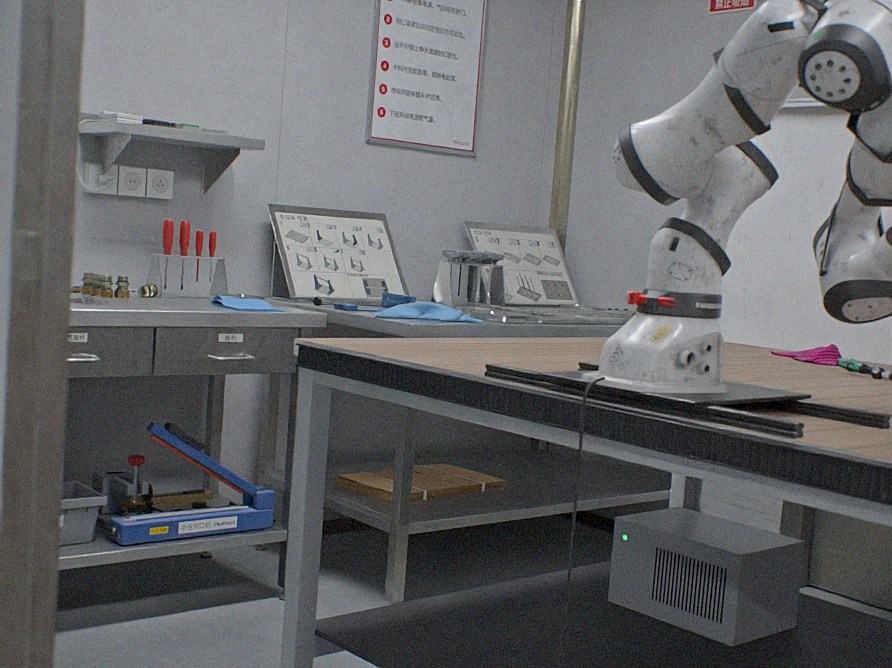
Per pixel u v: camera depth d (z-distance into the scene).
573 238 4.485
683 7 4.087
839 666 2.358
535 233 4.387
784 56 1.515
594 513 4.400
